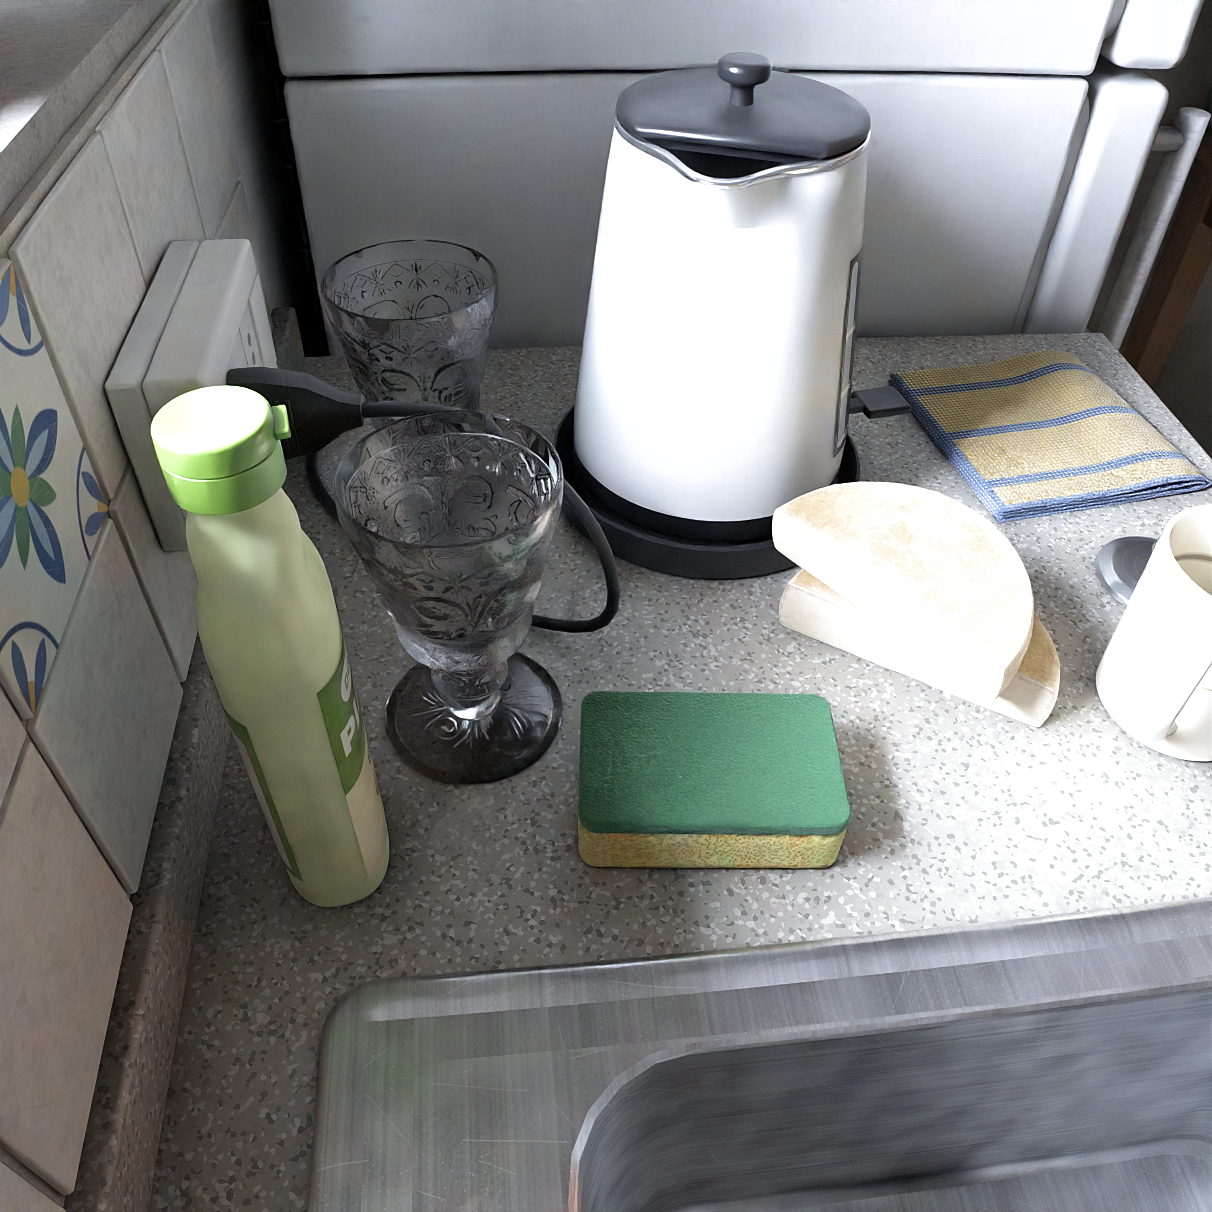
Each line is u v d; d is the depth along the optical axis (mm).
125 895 351
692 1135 424
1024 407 664
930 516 492
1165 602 435
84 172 346
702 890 419
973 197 687
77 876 313
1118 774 465
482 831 437
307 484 604
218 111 529
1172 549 469
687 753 426
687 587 548
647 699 446
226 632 303
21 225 305
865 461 632
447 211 658
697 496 527
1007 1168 496
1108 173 683
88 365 345
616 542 554
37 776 291
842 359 509
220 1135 345
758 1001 383
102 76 388
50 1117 280
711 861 420
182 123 464
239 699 314
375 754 465
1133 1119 478
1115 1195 488
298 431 408
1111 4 604
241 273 420
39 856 289
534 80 607
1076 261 730
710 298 458
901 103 637
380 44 582
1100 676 495
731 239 440
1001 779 462
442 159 633
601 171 650
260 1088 358
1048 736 480
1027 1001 384
